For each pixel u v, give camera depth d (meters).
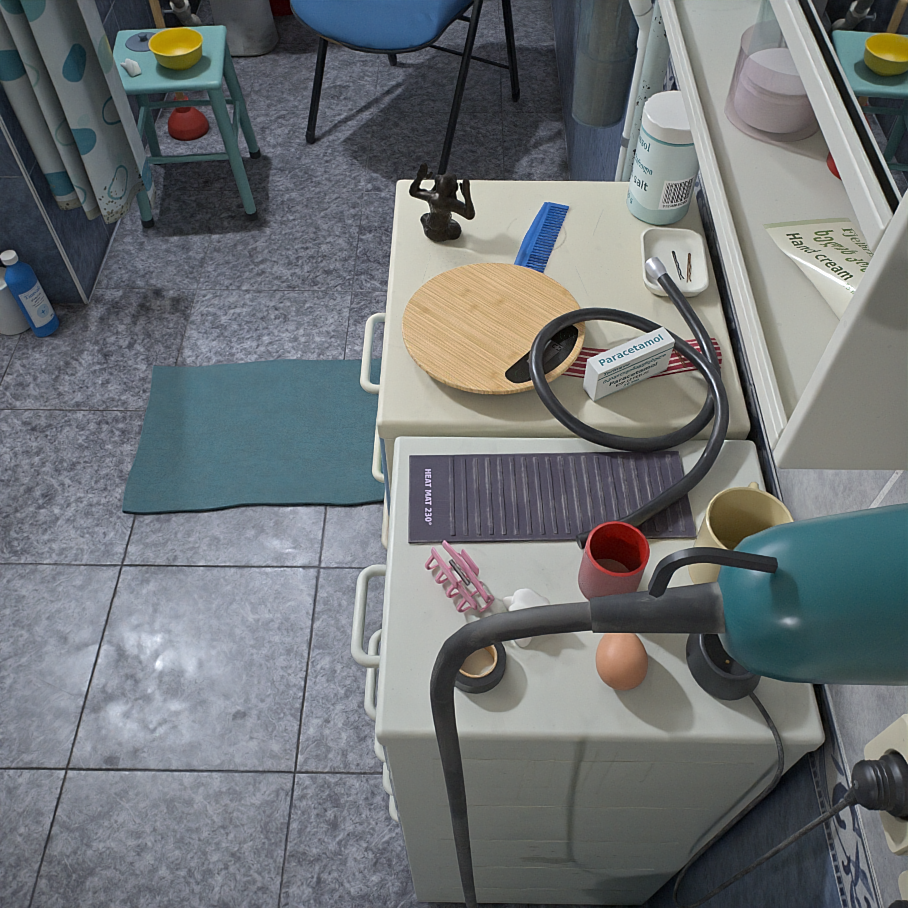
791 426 0.419
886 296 0.341
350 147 2.598
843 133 0.367
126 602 1.711
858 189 0.351
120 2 2.391
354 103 2.739
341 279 2.258
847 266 0.481
